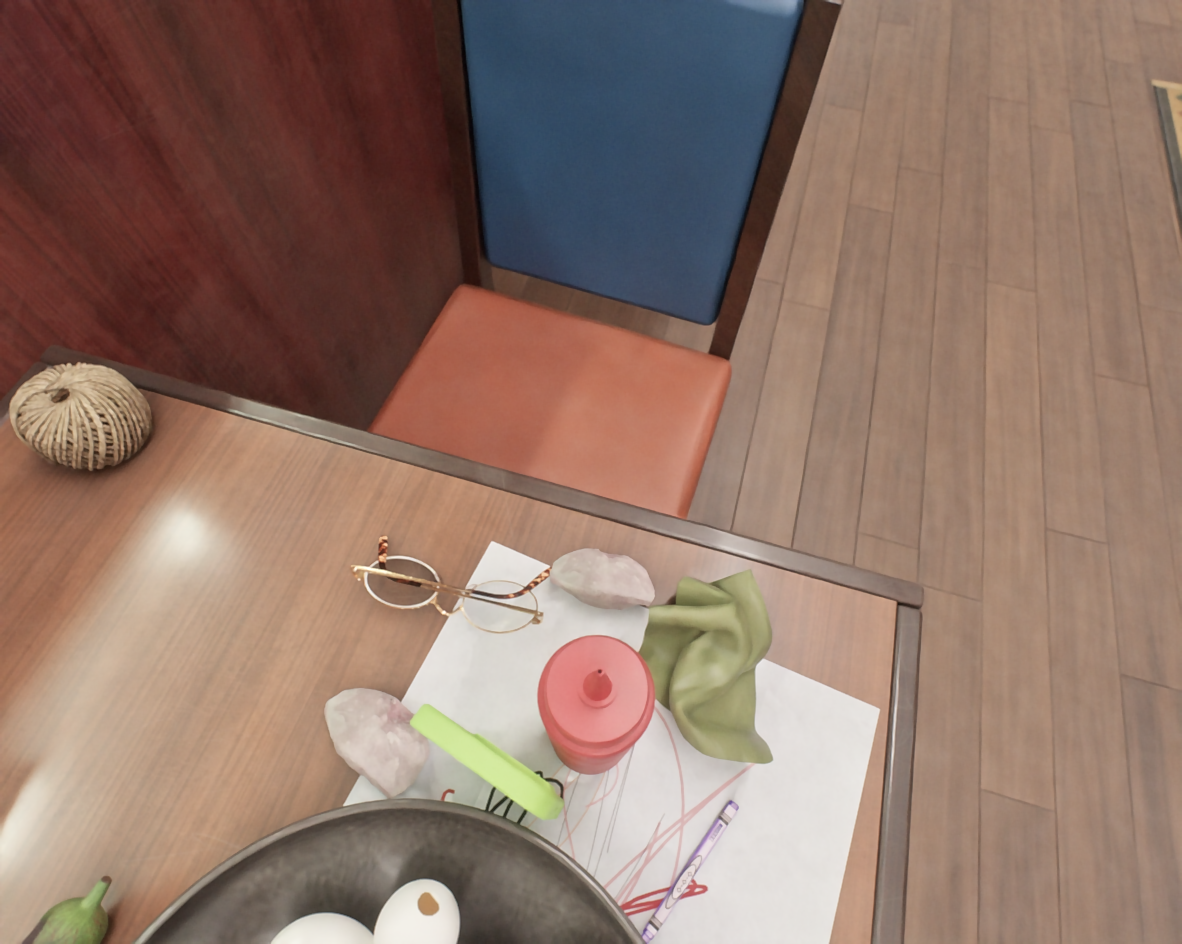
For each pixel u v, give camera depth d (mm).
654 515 500
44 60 576
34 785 403
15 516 488
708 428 870
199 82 734
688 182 750
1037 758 1120
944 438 1428
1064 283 1660
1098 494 1370
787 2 591
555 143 767
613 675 272
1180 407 1482
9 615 452
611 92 700
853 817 404
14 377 623
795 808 406
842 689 441
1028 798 1089
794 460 1392
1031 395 1489
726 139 698
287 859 356
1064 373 1521
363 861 367
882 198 1800
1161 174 1877
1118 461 1410
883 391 1485
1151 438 1440
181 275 780
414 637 451
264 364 970
